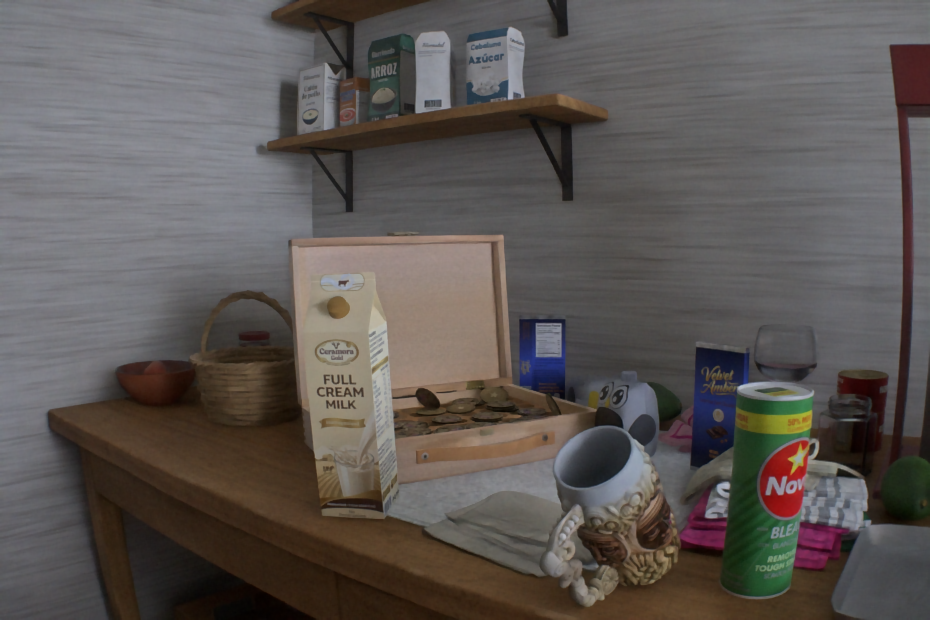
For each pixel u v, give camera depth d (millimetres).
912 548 582
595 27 1287
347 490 772
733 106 1144
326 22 1642
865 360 1038
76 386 1304
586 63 1307
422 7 1535
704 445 890
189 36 1466
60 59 1222
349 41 1670
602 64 1287
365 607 765
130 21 1341
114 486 1160
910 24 932
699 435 897
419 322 1193
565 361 1386
